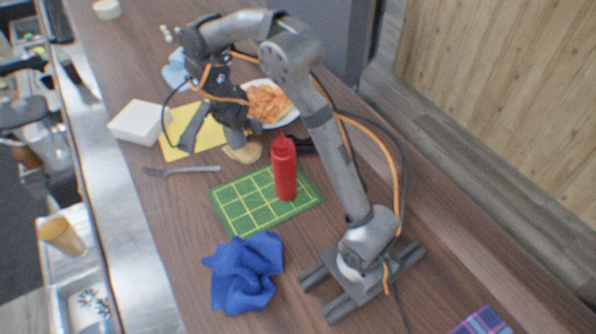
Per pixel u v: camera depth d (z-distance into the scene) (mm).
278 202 885
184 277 766
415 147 2482
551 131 2046
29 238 2042
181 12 1504
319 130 545
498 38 2099
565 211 2142
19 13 2097
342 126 698
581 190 2032
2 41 3383
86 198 918
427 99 2808
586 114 1848
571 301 695
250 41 1358
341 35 2176
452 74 2500
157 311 748
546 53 1899
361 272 706
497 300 729
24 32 2133
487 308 720
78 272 1113
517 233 2049
